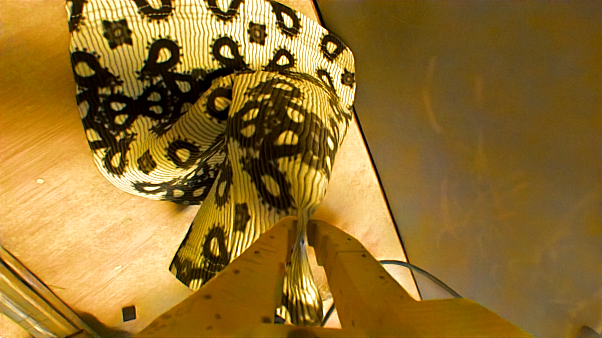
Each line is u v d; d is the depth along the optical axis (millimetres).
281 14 212
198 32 187
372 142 310
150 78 183
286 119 121
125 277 233
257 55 215
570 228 160
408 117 223
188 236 164
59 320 201
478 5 123
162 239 237
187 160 175
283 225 86
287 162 104
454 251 318
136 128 186
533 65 120
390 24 174
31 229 183
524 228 194
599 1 90
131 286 239
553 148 137
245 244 123
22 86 154
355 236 393
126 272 232
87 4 152
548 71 117
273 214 112
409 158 265
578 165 132
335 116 180
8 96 152
